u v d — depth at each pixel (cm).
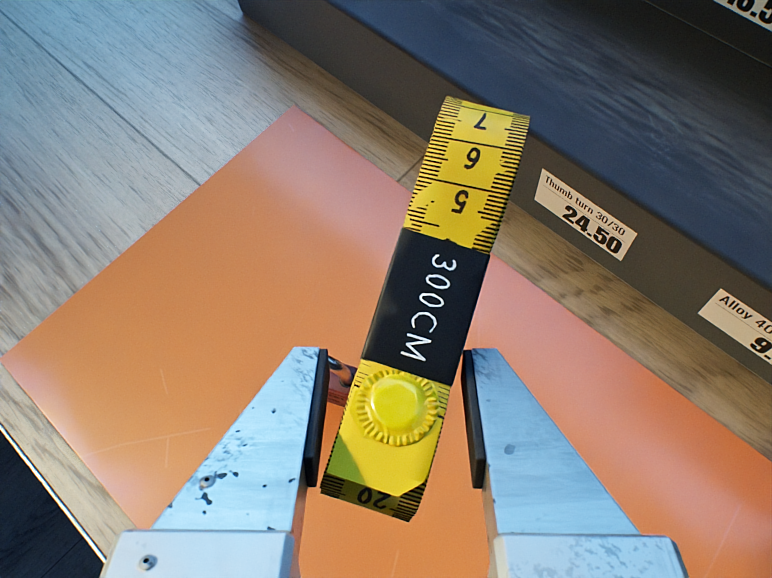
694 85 31.4
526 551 10.6
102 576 10.4
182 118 42.5
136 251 38.6
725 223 28.4
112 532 32.4
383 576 30.3
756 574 29.0
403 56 34.5
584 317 34.6
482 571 30.0
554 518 11.3
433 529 30.9
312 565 30.8
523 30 33.8
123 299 37.4
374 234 37.6
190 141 41.7
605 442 31.8
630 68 32.2
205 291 37.1
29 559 95.3
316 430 13.2
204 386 34.8
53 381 35.8
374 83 39.1
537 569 10.4
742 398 32.2
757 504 30.1
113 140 42.3
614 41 32.9
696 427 31.7
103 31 46.3
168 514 11.4
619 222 31.2
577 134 30.9
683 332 33.8
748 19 30.3
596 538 10.8
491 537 11.8
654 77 31.8
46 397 35.4
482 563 30.1
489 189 14.5
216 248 38.2
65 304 37.6
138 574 10.3
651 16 33.4
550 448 12.6
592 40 33.1
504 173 14.4
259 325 36.0
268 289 36.8
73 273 38.6
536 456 12.5
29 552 95.7
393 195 38.6
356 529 31.2
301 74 43.1
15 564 95.2
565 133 31.0
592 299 35.0
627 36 33.0
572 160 30.5
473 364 14.7
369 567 30.5
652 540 10.8
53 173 41.7
